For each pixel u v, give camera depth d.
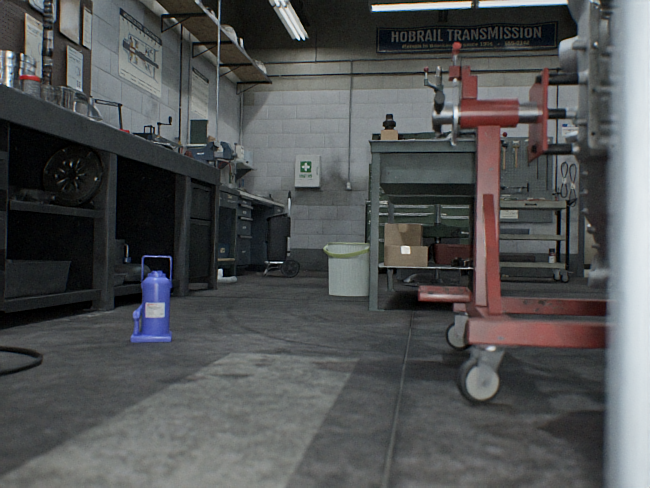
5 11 3.971
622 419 0.262
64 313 2.994
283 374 1.656
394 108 8.919
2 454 0.995
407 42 8.832
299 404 1.343
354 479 0.915
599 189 1.641
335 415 1.263
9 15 4.010
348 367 1.770
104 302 3.130
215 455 1.007
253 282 5.851
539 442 1.109
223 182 8.421
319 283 5.889
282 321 2.837
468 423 1.223
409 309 3.513
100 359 1.825
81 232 3.159
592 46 1.551
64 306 3.323
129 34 5.687
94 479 0.895
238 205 6.873
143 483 0.883
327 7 9.087
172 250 4.241
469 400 1.362
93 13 5.083
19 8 4.107
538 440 1.121
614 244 1.634
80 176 3.061
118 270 3.625
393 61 8.931
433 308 3.599
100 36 5.191
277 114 9.176
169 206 4.249
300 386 1.517
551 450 1.066
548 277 8.124
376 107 8.959
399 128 8.905
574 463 1.003
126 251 4.291
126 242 4.292
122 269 3.629
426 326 2.751
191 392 1.434
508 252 8.657
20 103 2.430
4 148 2.423
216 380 1.567
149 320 2.183
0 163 2.378
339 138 9.032
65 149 3.104
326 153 9.059
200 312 3.152
